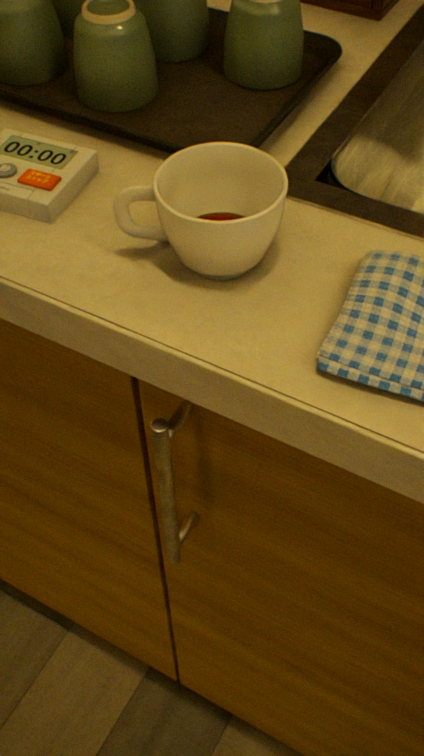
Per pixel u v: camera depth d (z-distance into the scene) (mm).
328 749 957
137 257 501
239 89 623
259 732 1151
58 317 484
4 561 1119
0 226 524
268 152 577
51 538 927
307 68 644
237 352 445
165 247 507
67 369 600
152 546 774
